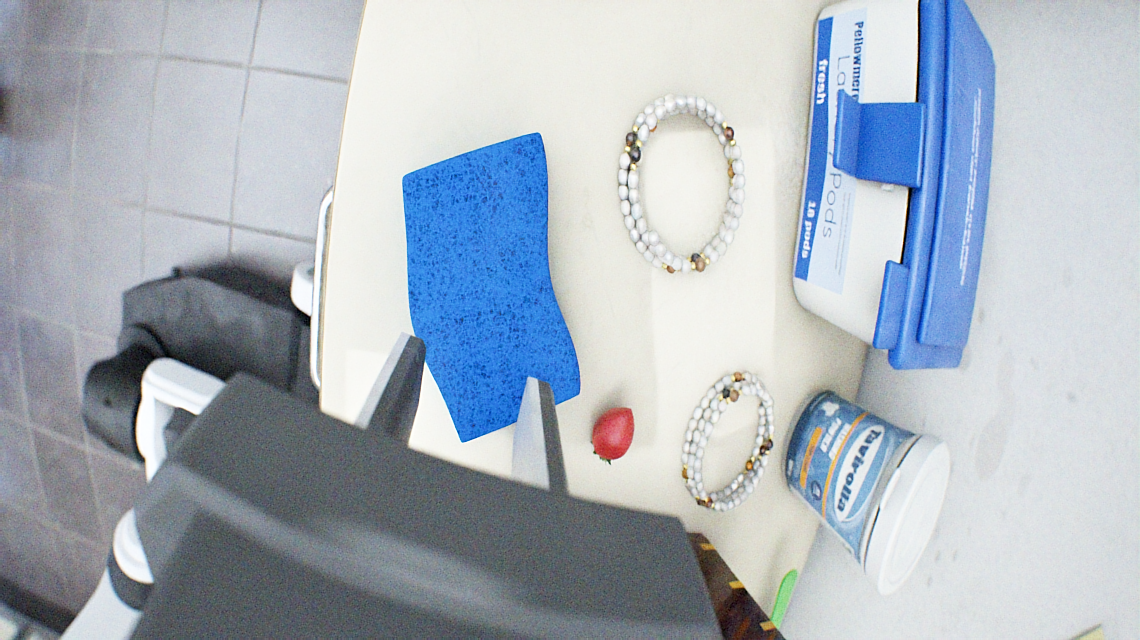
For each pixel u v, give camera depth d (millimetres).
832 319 250
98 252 657
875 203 208
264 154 814
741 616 219
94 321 674
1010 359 211
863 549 221
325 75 835
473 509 65
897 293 182
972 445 234
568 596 58
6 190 481
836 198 238
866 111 201
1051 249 183
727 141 241
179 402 552
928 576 249
